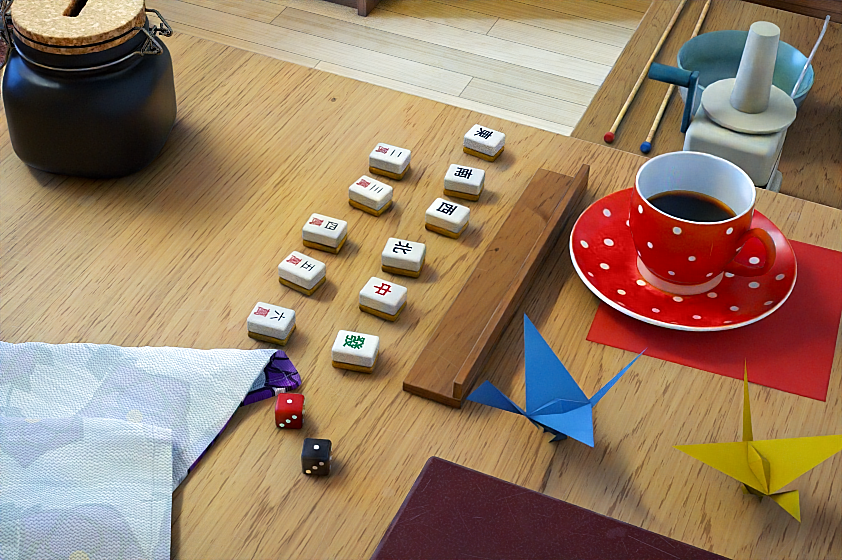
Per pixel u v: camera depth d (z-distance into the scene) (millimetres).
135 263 944
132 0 978
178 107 1091
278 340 883
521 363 881
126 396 832
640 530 712
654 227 886
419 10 2713
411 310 916
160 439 798
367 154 1050
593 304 926
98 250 954
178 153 1044
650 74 1172
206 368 845
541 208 991
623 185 1029
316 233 951
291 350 884
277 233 974
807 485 809
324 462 794
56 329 892
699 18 1504
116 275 934
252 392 848
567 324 910
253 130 1070
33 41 947
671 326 879
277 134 1066
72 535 745
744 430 803
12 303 910
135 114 977
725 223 871
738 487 806
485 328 871
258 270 943
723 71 1392
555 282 942
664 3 1537
